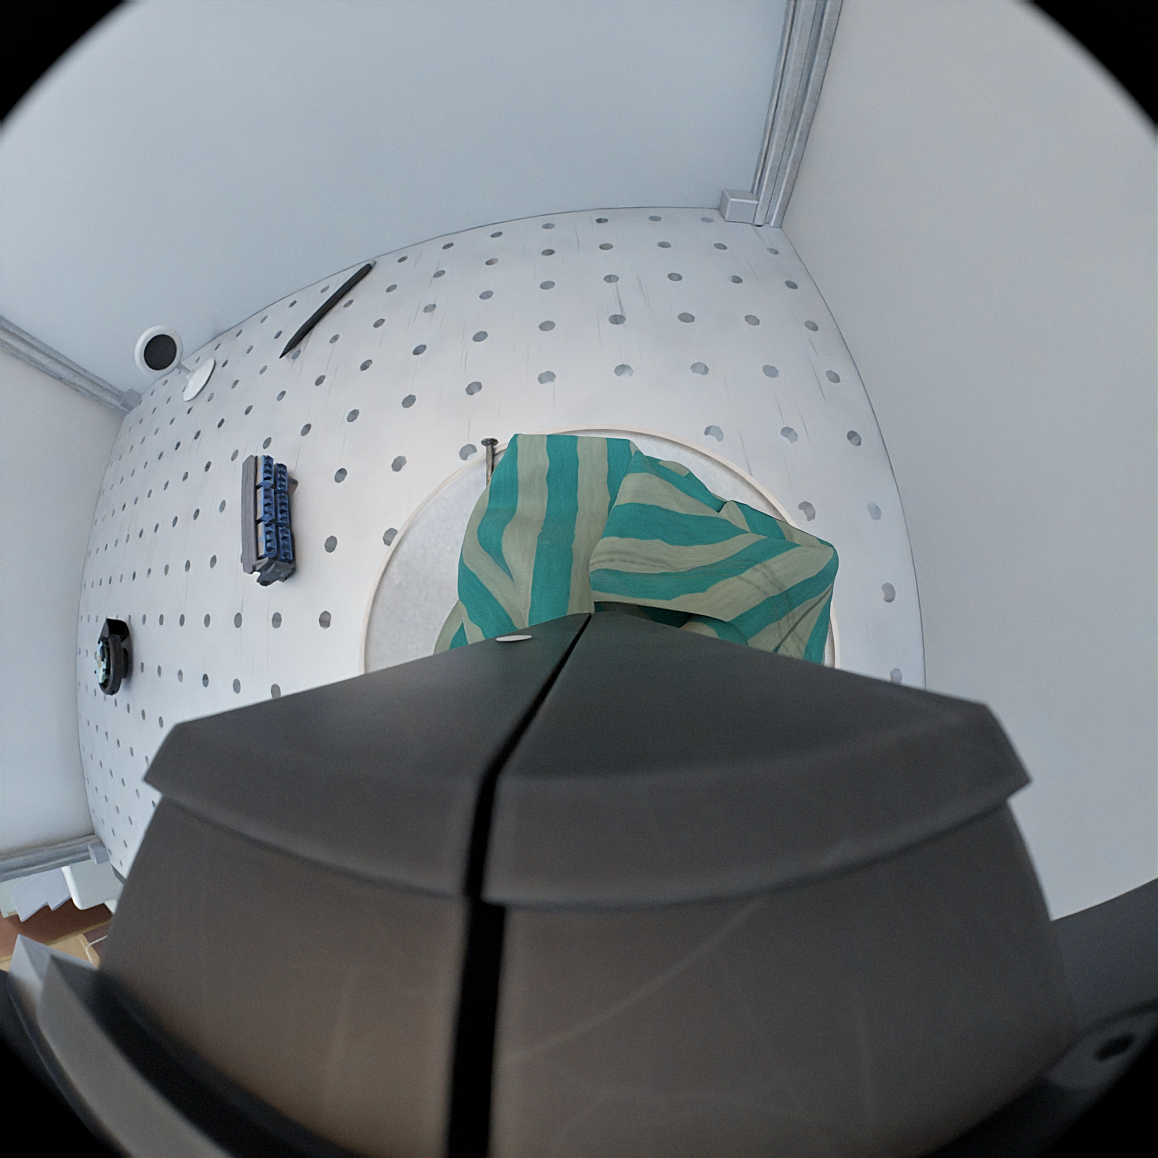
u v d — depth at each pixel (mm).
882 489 197
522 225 275
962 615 145
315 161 162
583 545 143
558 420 227
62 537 253
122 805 220
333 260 280
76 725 249
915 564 185
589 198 257
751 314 229
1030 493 94
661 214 261
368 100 123
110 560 281
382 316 268
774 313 228
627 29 90
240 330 311
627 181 237
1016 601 107
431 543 182
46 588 225
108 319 192
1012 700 105
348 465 240
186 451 281
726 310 232
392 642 175
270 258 247
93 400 273
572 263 255
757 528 148
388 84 115
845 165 130
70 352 187
